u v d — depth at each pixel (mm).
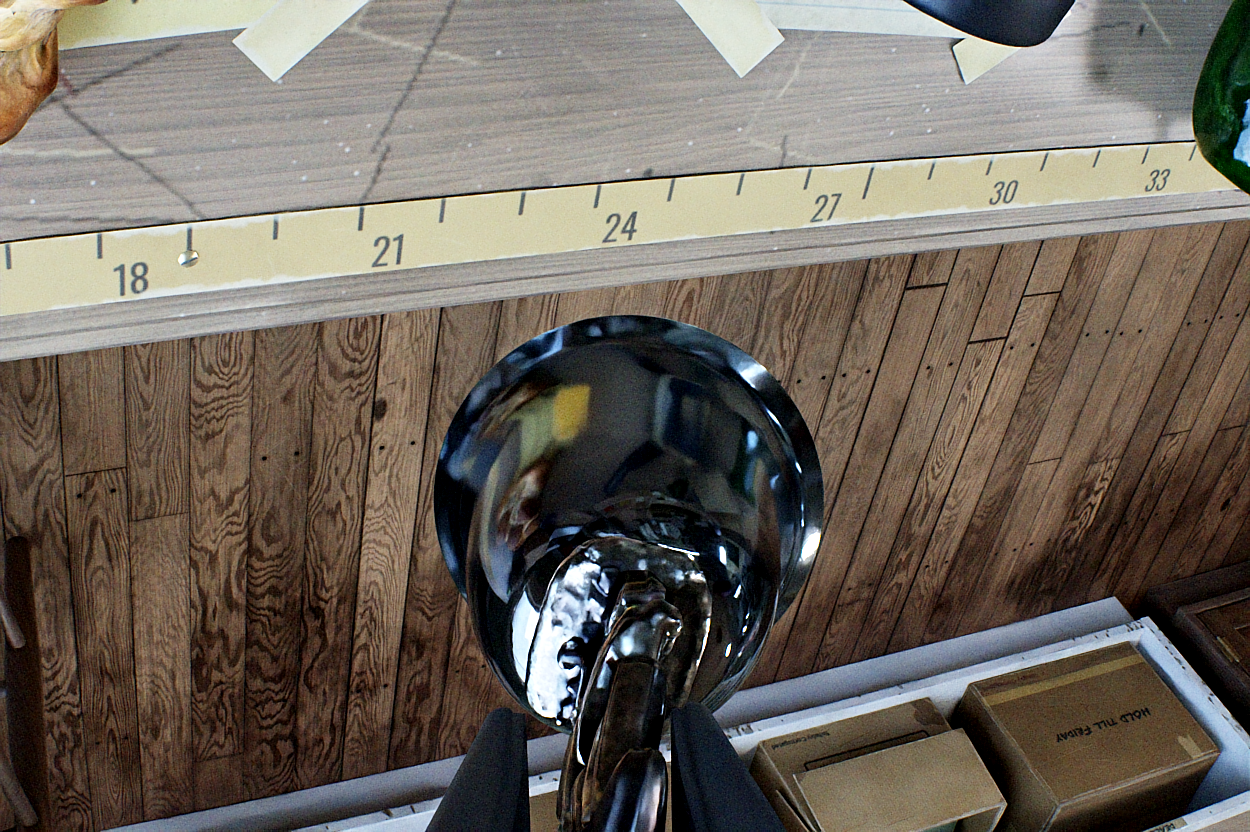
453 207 489
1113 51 563
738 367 205
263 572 1866
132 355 1600
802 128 527
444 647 2084
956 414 2217
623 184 510
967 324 2105
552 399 195
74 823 2009
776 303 1933
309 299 489
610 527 166
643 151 506
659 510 168
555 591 164
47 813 1385
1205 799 2554
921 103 541
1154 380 2371
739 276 1879
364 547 1908
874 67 523
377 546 1916
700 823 113
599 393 192
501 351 1802
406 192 479
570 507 168
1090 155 591
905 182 560
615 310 1833
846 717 2411
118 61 414
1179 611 2691
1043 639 2621
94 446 1651
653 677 135
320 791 2155
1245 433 2584
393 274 497
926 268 2003
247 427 1721
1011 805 2432
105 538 1735
